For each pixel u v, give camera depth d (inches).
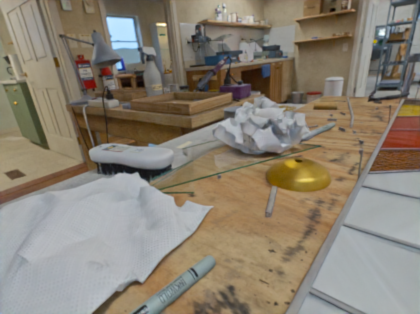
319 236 9.27
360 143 17.90
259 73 162.91
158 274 8.22
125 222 11.10
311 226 9.84
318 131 20.29
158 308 6.72
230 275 7.94
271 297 7.10
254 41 173.49
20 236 10.40
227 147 19.49
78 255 7.89
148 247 8.83
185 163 19.08
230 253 8.84
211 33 143.87
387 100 31.03
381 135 19.13
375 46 296.71
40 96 110.41
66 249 8.87
